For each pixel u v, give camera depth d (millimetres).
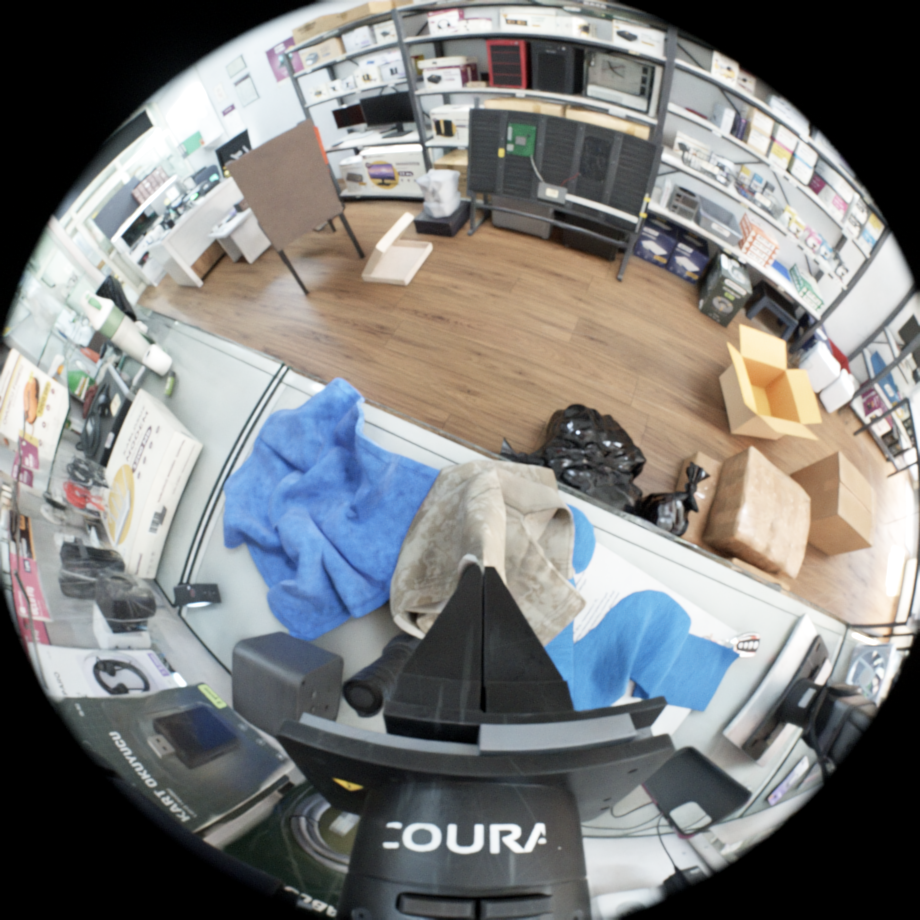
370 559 288
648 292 1564
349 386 331
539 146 1102
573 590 270
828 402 1187
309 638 279
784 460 1208
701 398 1353
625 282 1593
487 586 138
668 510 934
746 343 1130
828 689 109
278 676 191
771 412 1279
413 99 1033
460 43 681
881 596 697
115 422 355
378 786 52
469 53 770
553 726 62
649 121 724
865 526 645
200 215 1602
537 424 1383
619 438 1069
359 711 145
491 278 1652
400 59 722
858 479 718
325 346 1615
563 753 53
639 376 1411
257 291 1874
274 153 841
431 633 106
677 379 1392
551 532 275
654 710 62
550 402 1407
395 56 694
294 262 1917
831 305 828
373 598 283
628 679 231
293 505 311
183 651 273
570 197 1304
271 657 205
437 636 105
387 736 61
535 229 1691
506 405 1420
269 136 1643
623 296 1561
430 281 1682
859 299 704
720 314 1413
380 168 1712
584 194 1258
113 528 279
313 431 318
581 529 295
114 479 304
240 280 1972
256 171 871
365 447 281
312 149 958
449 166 1566
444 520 277
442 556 269
